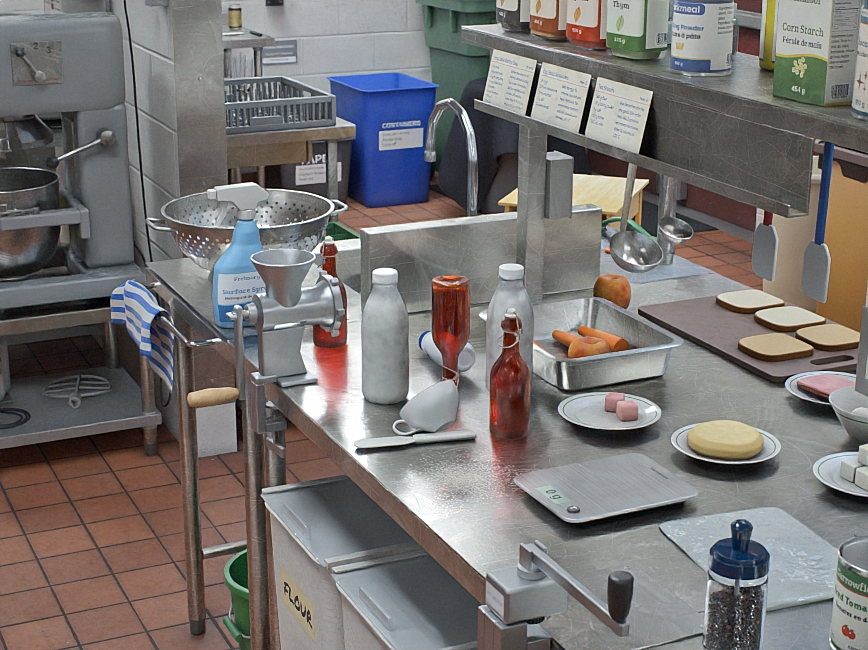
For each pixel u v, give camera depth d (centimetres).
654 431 239.5
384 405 249.6
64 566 389.2
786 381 256.4
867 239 526.2
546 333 283.1
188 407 338.4
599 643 175.5
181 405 338.2
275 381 259.1
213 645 351.8
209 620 363.0
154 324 318.9
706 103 207.1
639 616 181.7
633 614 182.2
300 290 255.7
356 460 228.1
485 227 299.7
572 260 310.8
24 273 439.1
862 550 173.6
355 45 805.1
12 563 390.4
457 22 766.6
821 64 190.8
